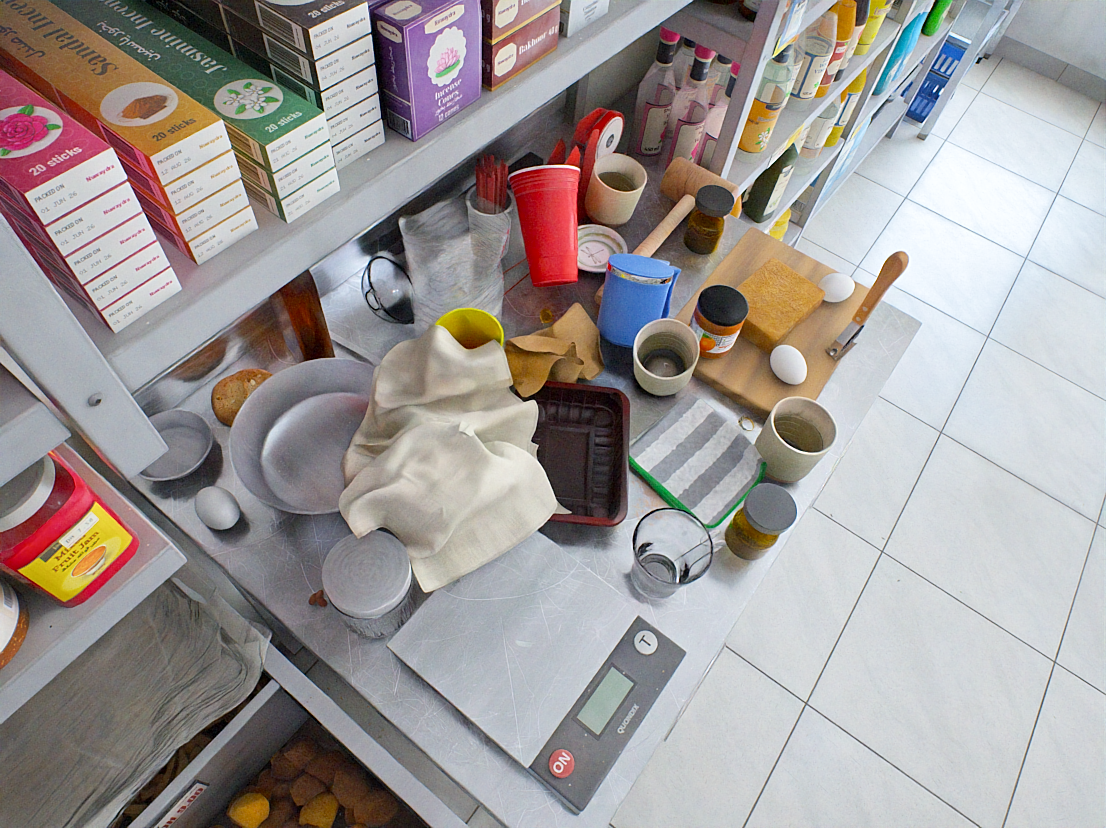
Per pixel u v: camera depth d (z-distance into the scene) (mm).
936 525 1858
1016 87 3065
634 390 953
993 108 2957
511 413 841
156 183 384
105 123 376
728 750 1515
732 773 1491
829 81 1445
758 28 960
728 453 902
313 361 856
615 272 910
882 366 1017
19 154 329
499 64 539
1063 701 1637
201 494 778
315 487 835
